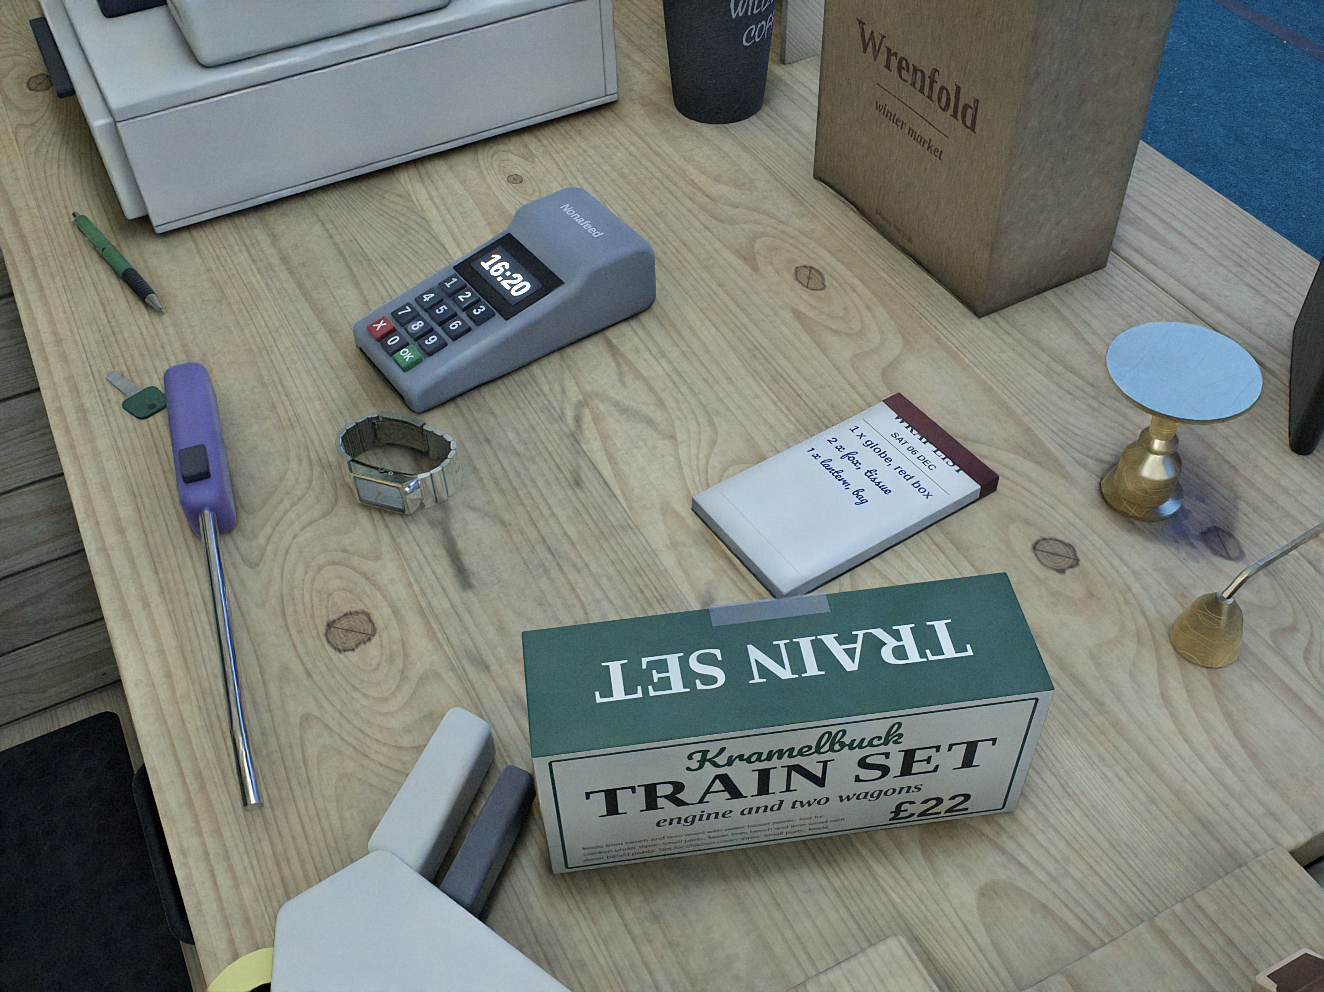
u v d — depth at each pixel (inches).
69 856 61.19
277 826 22.35
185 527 27.21
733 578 25.89
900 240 33.00
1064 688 23.89
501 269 30.58
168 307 32.34
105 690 67.86
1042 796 22.38
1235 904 20.12
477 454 28.49
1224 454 27.92
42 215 35.26
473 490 27.74
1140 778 22.57
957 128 29.44
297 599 25.80
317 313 32.03
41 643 63.88
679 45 36.13
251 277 33.11
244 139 33.50
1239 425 28.52
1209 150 100.18
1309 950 17.76
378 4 33.25
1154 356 25.05
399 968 19.18
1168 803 22.23
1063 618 25.00
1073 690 23.86
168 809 22.63
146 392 30.04
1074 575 25.72
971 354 30.36
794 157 36.29
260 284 32.90
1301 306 31.27
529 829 22.19
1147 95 29.07
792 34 39.21
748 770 20.07
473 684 24.29
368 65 33.76
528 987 18.94
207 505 26.17
